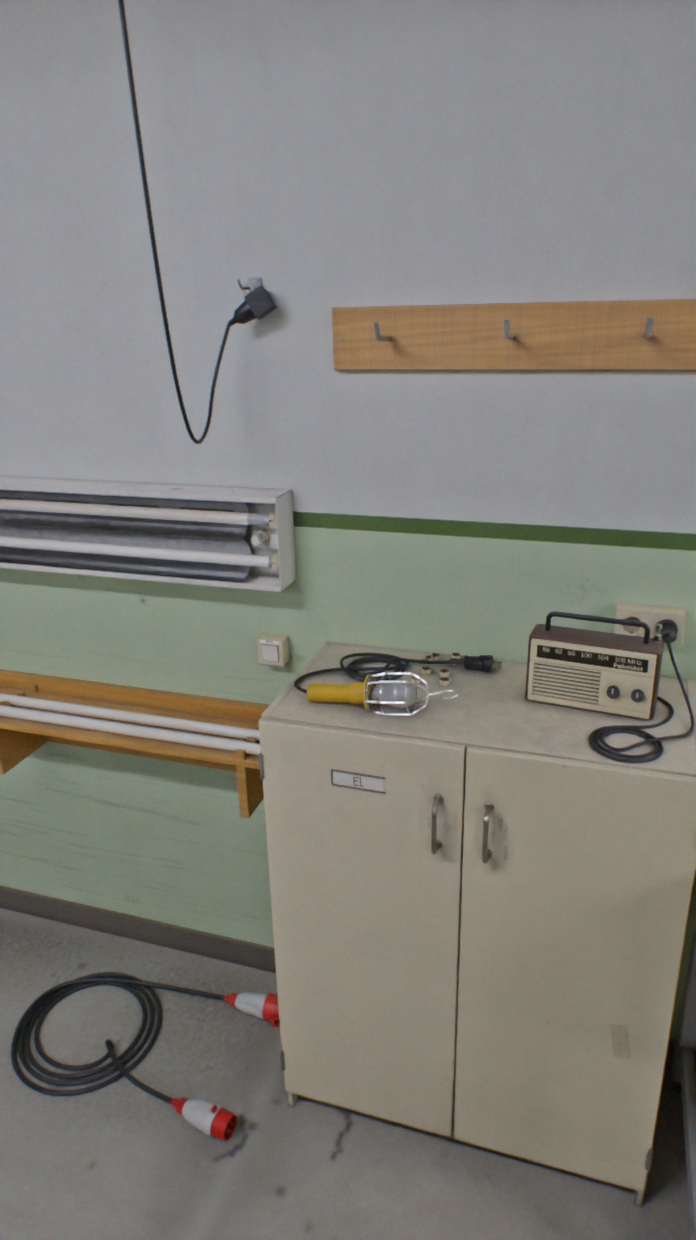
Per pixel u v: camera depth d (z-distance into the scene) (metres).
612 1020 1.535
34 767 2.355
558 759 1.391
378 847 1.564
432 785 1.477
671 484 1.554
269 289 1.662
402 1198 1.731
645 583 1.633
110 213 1.709
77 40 1.608
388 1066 1.762
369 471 1.731
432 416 1.649
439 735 1.472
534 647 1.537
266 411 1.756
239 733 1.934
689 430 1.512
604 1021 1.542
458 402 1.624
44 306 1.832
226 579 1.838
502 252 1.504
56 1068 2.049
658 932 1.438
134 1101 1.958
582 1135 1.659
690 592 1.612
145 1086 1.959
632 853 1.400
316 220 1.586
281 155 1.565
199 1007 2.218
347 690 1.563
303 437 1.750
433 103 1.455
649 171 1.390
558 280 1.492
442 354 1.583
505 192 1.469
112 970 2.350
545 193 1.450
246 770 1.868
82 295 1.794
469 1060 1.683
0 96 1.695
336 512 1.787
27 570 2.110
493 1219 1.688
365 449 1.717
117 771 2.259
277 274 1.646
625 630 1.646
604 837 1.405
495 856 1.488
